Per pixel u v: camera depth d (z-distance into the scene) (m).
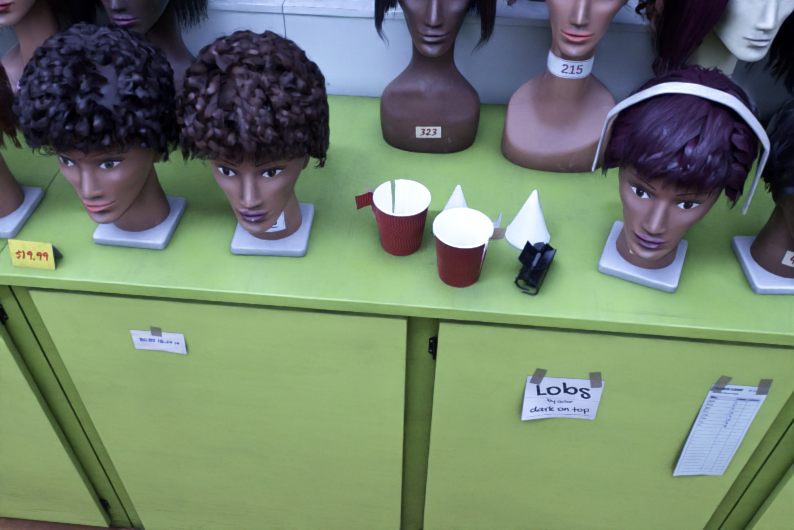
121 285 1.106
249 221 1.041
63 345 1.246
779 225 1.073
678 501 1.407
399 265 1.138
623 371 1.153
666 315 1.067
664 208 0.959
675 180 0.911
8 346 1.269
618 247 1.139
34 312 1.223
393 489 1.479
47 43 0.969
